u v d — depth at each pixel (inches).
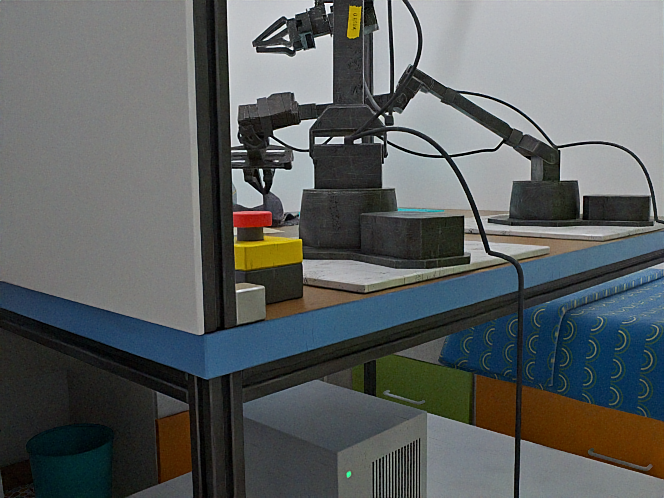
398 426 51.80
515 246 35.44
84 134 22.08
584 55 64.87
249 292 19.85
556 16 66.43
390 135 82.41
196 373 19.19
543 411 77.26
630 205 46.66
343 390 60.13
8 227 27.46
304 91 76.51
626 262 43.50
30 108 24.88
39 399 84.26
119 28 19.93
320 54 77.97
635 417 69.60
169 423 70.72
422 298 26.23
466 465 66.92
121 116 20.31
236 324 19.52
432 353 87.96
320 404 56.58
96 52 21.03
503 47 70.77
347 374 100.00
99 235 21.99
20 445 82.92
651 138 61.29
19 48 25.11
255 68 71.06
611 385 69.88
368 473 49.47
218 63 18.41
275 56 72.98
